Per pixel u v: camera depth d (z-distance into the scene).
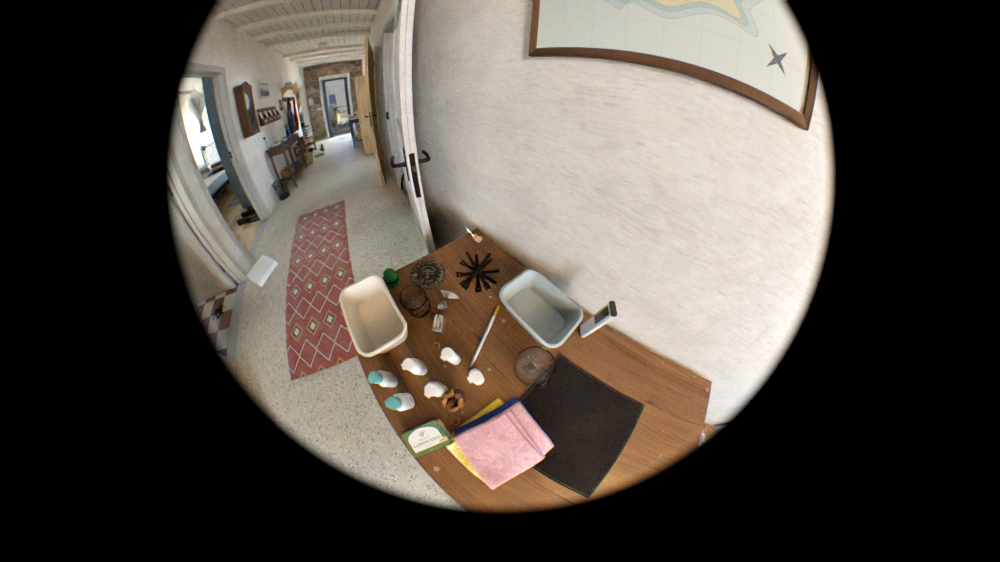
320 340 0.493
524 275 0.474
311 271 0.892
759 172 0.094
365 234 1.444
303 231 1.211
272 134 1.509
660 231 0.252
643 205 0.272
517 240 0.592
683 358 0.182
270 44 0.945
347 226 1.474
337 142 4.049
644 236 0.279
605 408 0.153
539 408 0.184
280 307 0.496
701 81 0.143
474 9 0.419
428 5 0.595
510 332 0.369
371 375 0.160
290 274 0.764
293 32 1.042
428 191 1.186
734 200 0.135
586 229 0.383
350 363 0.471
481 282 0.510
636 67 0.215
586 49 0.254
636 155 0.264
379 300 0.385
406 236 1.533
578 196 0.379
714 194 0.165
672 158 0.215
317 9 0.941
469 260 0.585
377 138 2.204
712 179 0.165
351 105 4.678
